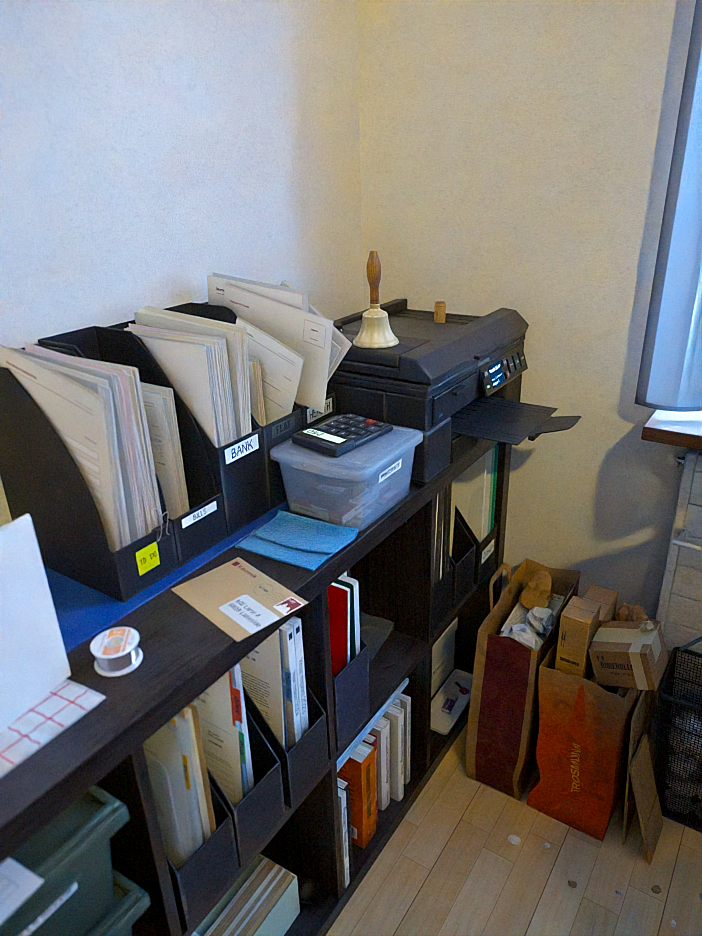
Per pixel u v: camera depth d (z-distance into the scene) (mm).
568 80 1284
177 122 1129
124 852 863
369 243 1637
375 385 1204
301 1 1311
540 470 1603
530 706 1415
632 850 1413
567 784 1447
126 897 790
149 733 760
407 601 1411
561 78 1290
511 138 1376
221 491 1051
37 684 758
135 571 932
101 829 720
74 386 811
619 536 1554
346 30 1439
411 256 1589
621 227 1324
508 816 1493
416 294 1617
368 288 1683
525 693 1413
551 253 1414
